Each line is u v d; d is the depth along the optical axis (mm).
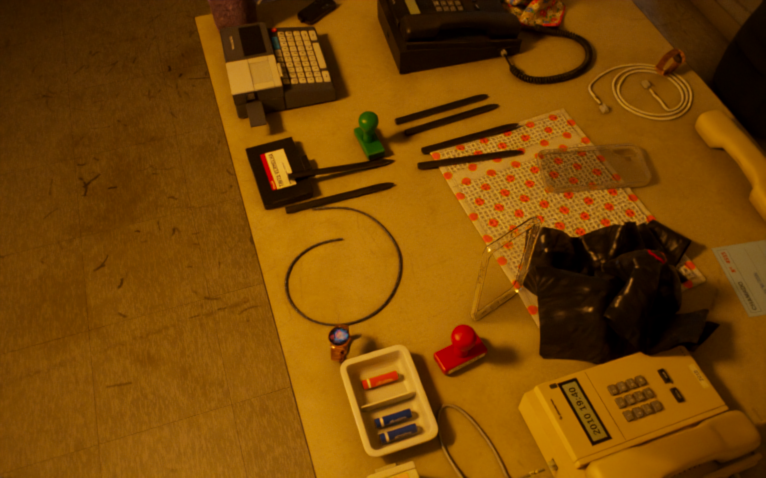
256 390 1559
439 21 1036
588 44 1103
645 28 1142
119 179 1927
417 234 898
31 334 1644
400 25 1053
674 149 983
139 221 1840
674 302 799
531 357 795
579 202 924
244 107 1004
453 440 739
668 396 728
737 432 688
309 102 1030
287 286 853
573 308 770
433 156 970
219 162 1962
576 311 769
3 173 1942
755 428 697
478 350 783
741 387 772
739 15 2196
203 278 1734
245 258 1769
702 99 1043
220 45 1122
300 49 1063
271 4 1184
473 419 752
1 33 2303
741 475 716
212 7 1083
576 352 783
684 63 1090
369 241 892
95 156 1978
